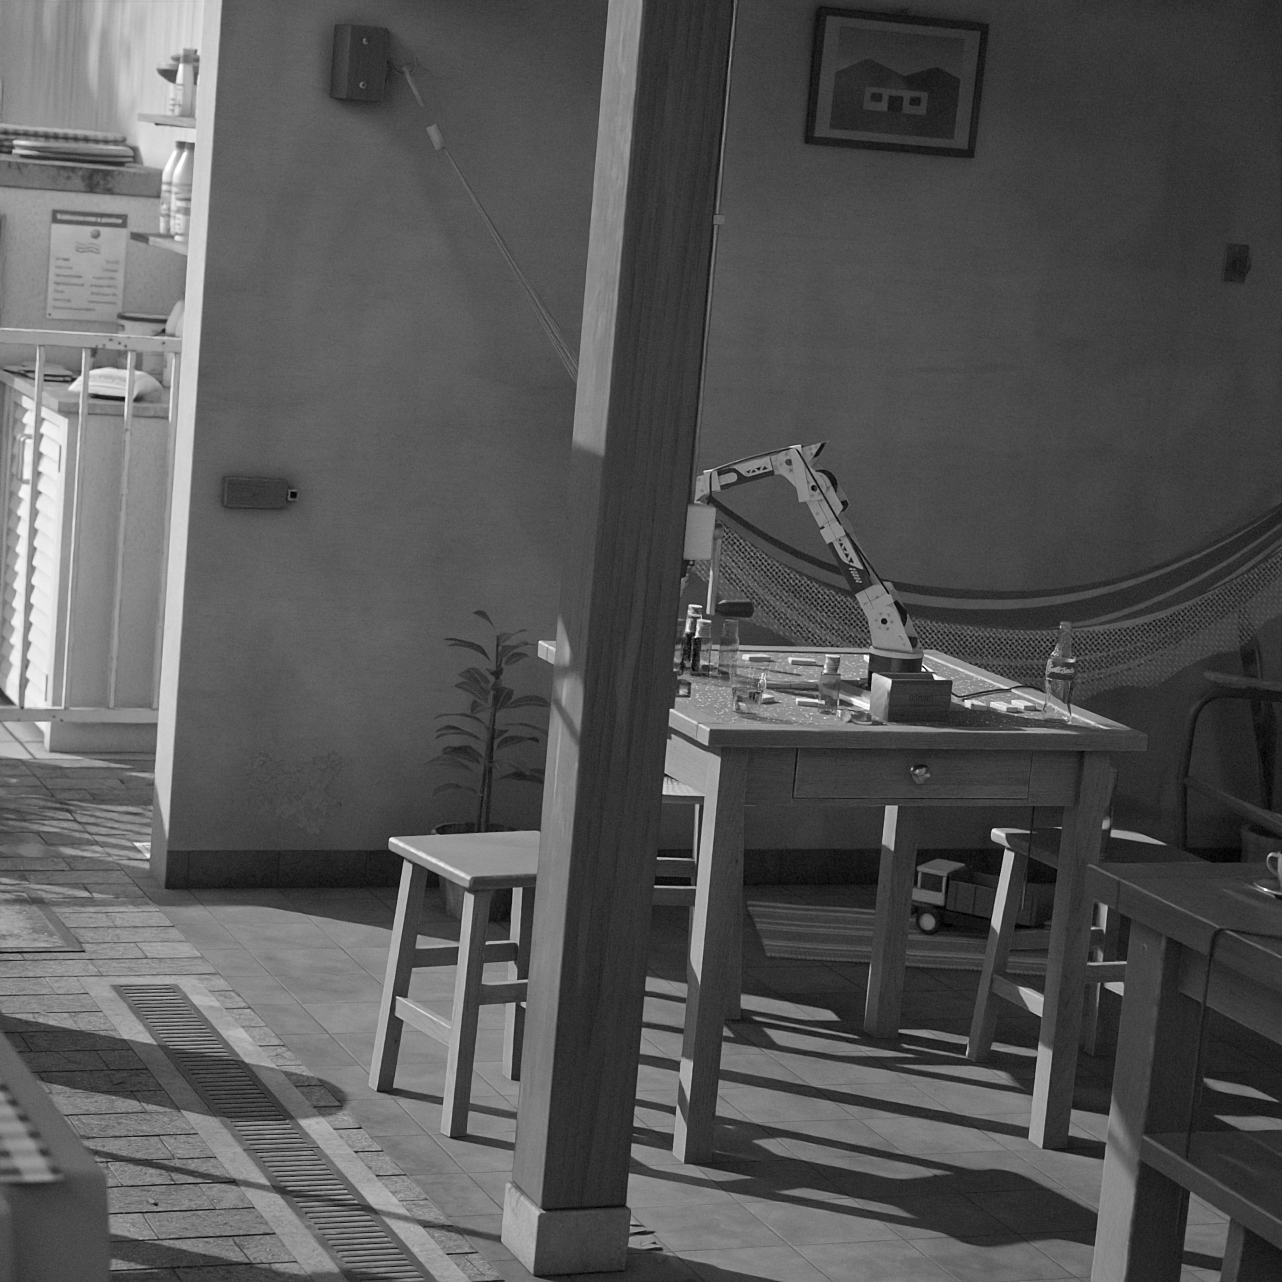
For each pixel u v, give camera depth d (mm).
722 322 7325
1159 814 7971
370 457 7082
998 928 6232
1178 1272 4491
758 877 7604
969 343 7559
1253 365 7845
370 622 7148
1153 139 7639
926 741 5490
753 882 7601
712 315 7313
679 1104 5538
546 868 4910
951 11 7394
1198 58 7644
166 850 7076
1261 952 4114
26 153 9285
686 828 7514
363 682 7167
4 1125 2977
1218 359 7807
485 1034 6182
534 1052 4941
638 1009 4902
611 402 4716
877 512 7549
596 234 4772
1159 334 7736
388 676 7186
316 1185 5236
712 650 6168
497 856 5635
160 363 8973
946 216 7480
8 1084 3110
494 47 7020
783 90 7280
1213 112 7684
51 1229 2862
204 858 7105
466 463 7164
